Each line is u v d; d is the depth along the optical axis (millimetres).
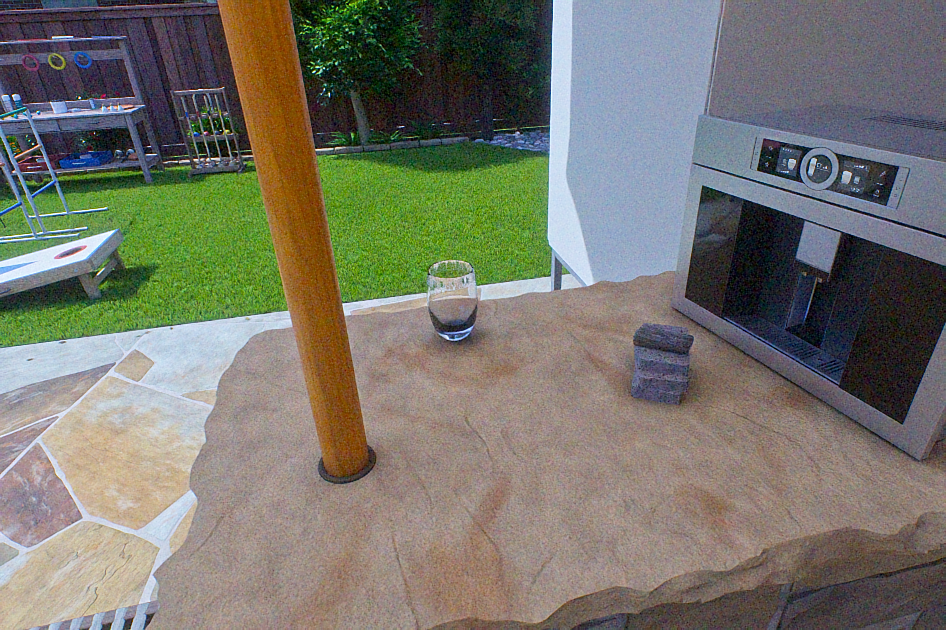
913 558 759
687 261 990
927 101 1235
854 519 618
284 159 512
